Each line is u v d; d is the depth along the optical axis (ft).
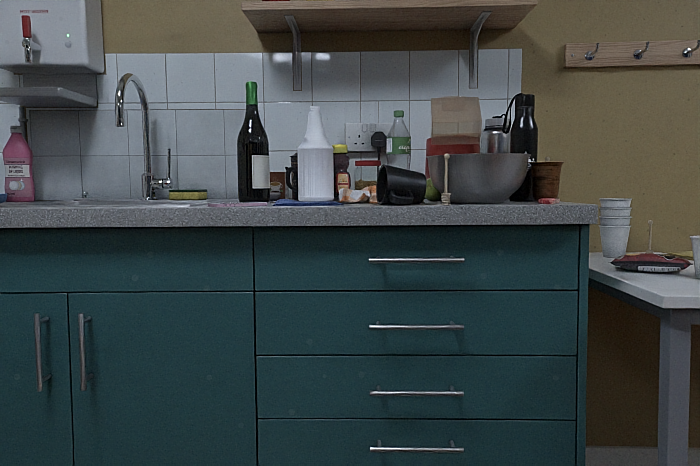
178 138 6.038
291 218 4.061
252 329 4.266
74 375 4.325
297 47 5.945
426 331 4.236
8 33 5.607
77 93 5.621
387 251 4.196
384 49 5.932
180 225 4.084
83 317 4.155
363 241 4.194
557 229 4.155
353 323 4.245
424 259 4.051
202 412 4.325
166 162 6.061
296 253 4.213
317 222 4.059
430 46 5.919
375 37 5.925
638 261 4.579
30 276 4.272
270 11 5.213
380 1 5.134
